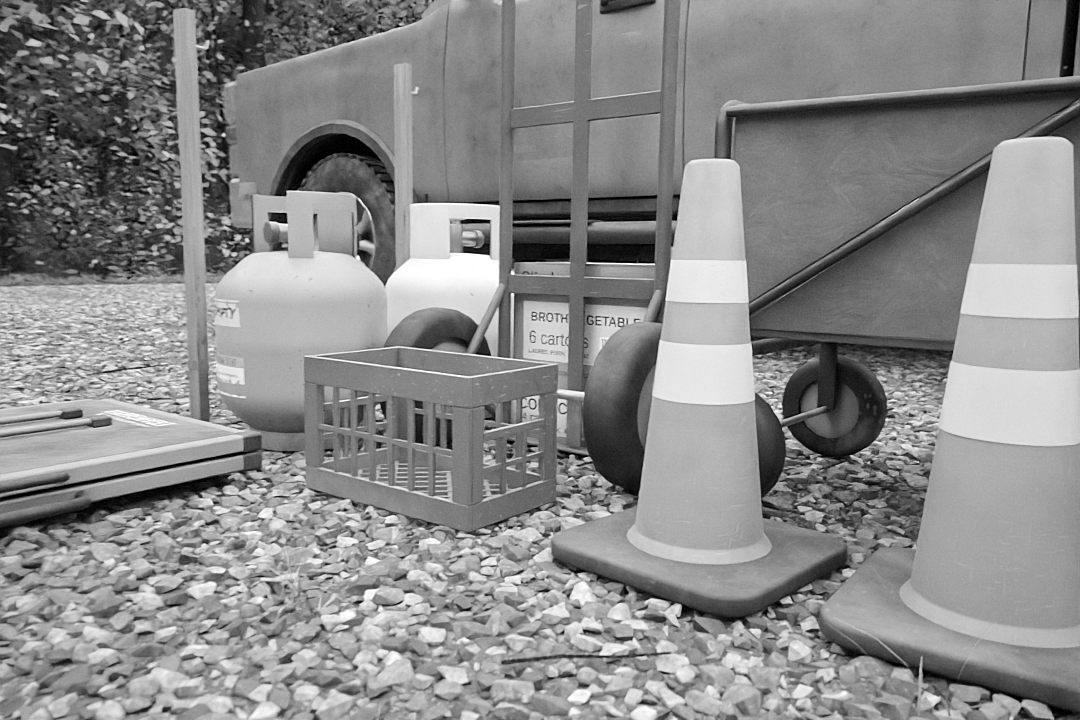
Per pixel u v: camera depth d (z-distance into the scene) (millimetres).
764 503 1270
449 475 1343
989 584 778
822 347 1513
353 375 1213
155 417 1441
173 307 5242
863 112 1032
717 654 791
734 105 1144
